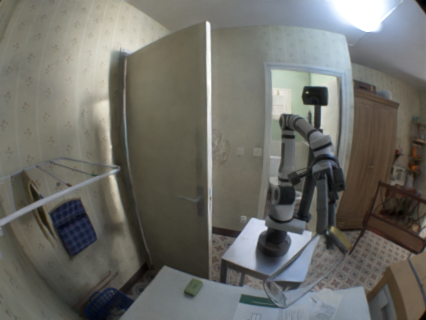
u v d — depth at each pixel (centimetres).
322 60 113.7
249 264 60.2
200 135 80.3
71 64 58.5
